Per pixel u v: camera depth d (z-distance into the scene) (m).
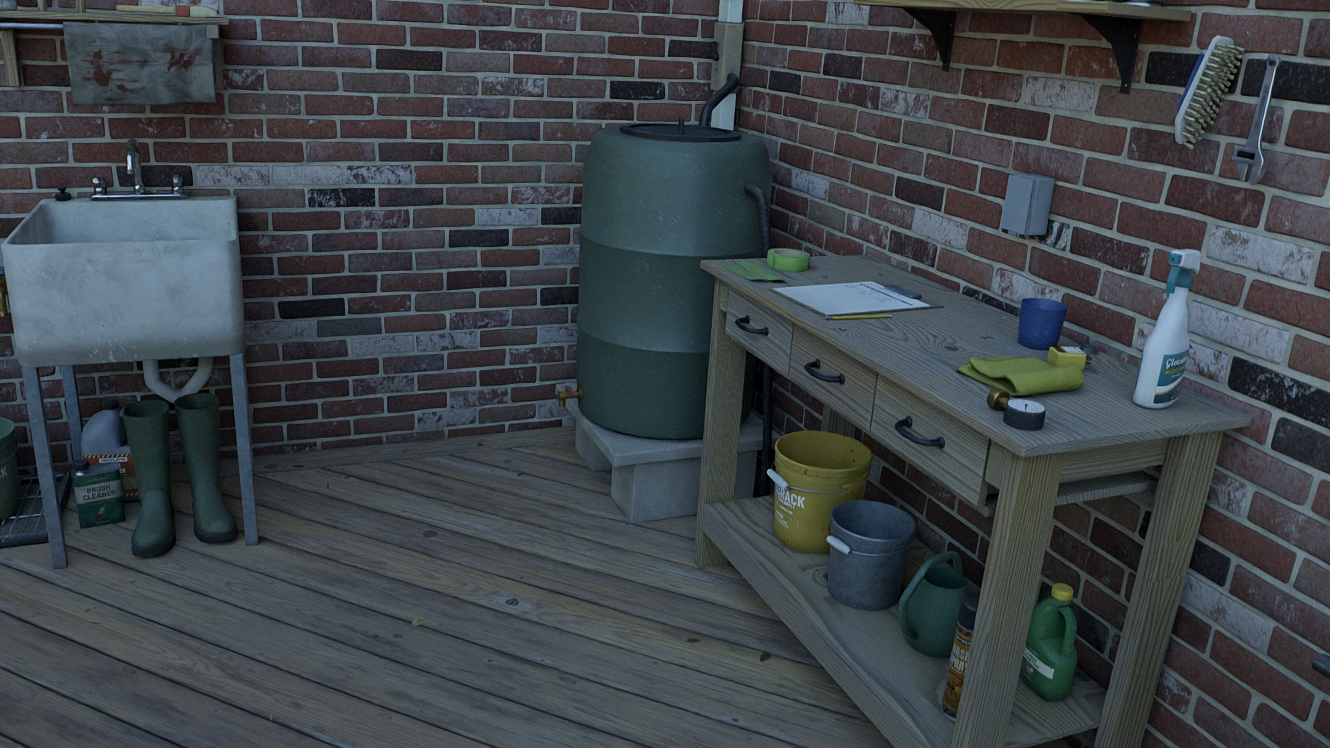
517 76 3.224
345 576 2.637
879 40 2.635
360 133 3.093
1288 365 1.643
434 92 3.138
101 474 2.751
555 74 3.265
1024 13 2.070
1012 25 2.179
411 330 3.356
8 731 1.994
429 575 2.667
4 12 2.468
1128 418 1.657
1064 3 1.769
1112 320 1.984
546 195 3.383
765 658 2.406
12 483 2.742
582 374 3.083
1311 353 1.604
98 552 2.661
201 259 2.458
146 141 2.878
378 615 2.478
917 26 2.483
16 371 2.933
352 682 2.226
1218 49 1.678
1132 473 1.849
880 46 2.633
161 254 2.420
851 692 2.082
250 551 2.723
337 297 3.232
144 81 2.587
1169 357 1.672
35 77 2.717
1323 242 1.571
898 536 2.343
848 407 2.019
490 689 2.236
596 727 2.140
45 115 2.759
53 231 2.780
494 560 2.762
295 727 2.074
